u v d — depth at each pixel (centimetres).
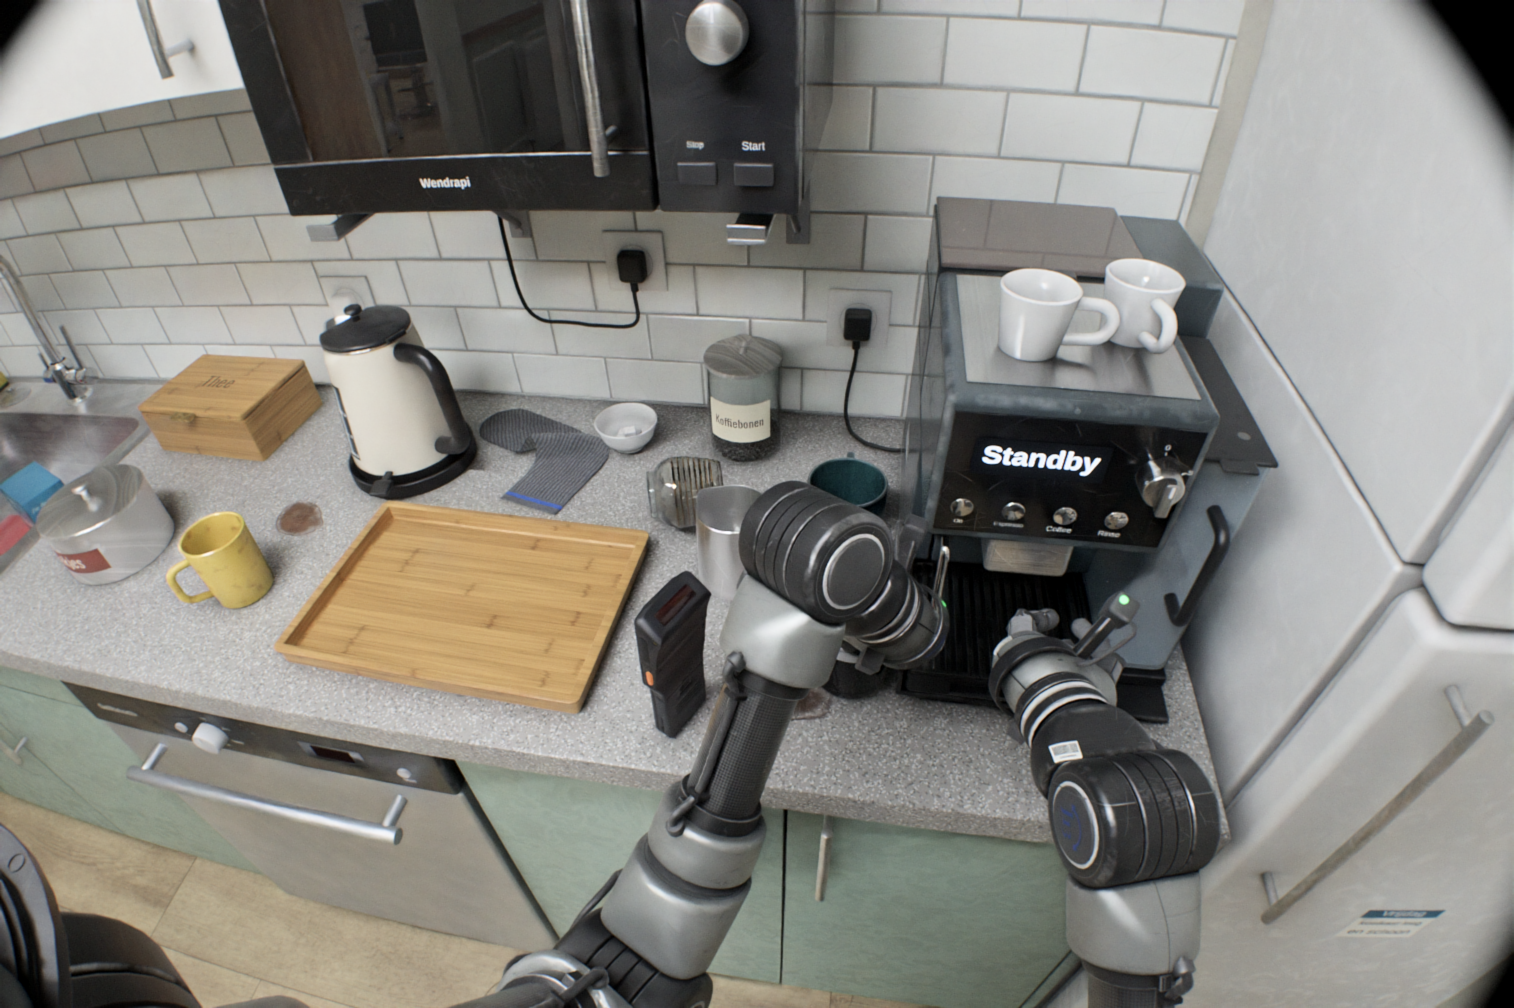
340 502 104.1
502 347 116.6
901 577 48.6
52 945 14.3
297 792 102.1
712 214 96.9
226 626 88.0
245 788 105.8
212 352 126.9
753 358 98.5
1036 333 55.3
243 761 98.6
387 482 100.2
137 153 102.1
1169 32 73.3
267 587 91.6
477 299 111.4
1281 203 67.4
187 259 114.2
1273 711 63.7
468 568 92.5
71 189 107.7
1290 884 68.8
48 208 110.6
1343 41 55.0
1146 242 73.9
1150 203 86.0
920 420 76.8
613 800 87.4
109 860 158.1
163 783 96.4
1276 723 63.0
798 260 99.1
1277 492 66.6
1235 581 73.3
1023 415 54.5
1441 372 45.1
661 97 53.8
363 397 95.3
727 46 48.8
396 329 94.0
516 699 77.8
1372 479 52.6
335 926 148.7
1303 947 78.6
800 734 74.8
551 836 98.0
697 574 91.3
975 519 61.8
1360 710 51.6
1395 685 48.3
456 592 89.6
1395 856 62.8
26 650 85.9
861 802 69.9
